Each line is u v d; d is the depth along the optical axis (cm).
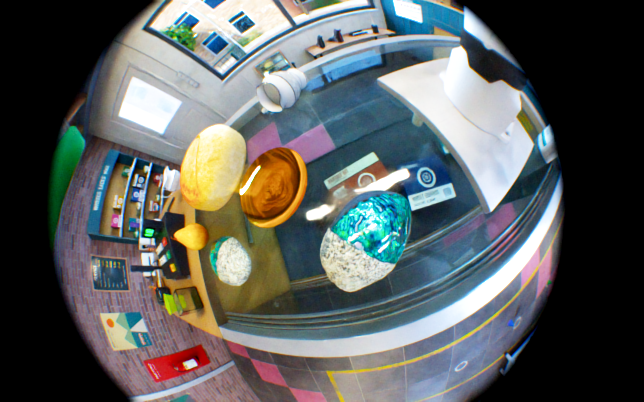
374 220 15.1
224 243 27.0
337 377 84.7
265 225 24.6
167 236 36.1
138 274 99.1
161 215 69.1
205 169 24.5
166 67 62.3
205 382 79.8
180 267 35.9
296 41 102.1
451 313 10.5
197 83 107.8
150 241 94.0
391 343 13.6
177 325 114.4
